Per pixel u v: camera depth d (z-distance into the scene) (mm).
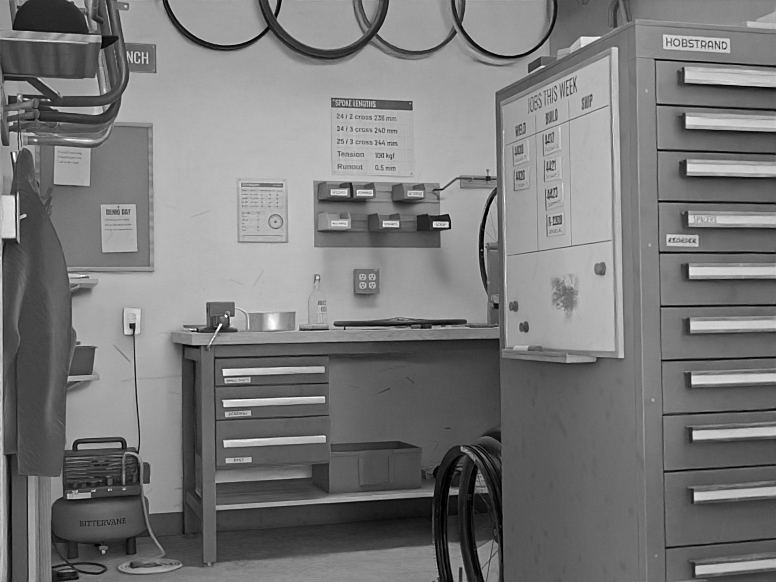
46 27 2646
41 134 3884
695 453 2200
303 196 5196
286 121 5181
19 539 3027
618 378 2259
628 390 2221
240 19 5130
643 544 2170
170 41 5036
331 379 5213
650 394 2172
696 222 2181
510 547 2800
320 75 5233
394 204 5318
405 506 5300
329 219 5017
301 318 5179
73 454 4586
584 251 2372
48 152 4861
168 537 4926
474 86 5455
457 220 5413
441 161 5396
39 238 2759
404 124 5342
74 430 4876
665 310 2188
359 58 5290
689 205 2209
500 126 2838
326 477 4657
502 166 2789
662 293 2187
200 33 5076
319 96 5229
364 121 5285
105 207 4924
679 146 2206
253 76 5141
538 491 2636
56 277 2723
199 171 5060
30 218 2757
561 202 2469
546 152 2541
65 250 4872
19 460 2745
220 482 5053
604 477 2321
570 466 2472
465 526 3405
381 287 5294
